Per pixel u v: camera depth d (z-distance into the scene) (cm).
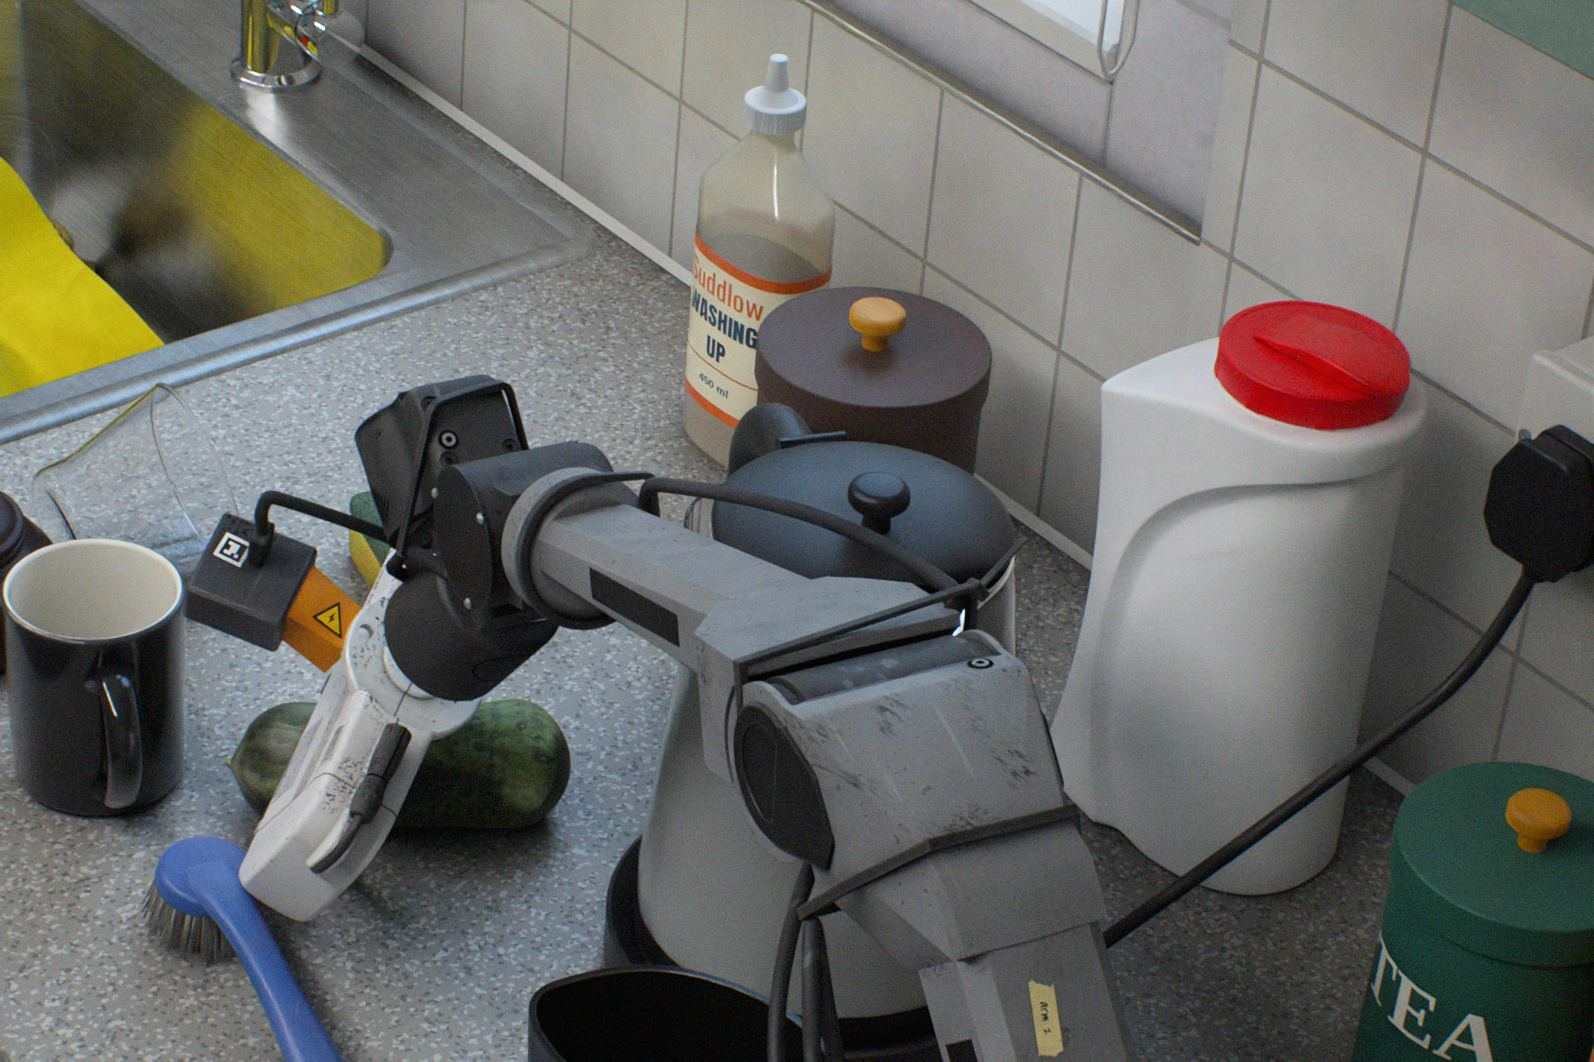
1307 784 164.4
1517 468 152.7
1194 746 164.2
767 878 151.0
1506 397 162.0
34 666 161.4
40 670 161.3
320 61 217.4
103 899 161.1
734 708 122.8
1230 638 160.6
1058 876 116.6
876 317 176.0
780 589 127.8
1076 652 170.8
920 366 176.4
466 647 150.4
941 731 119.2
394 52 225.4
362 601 180.8
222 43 227.5
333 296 203.6
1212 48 171.5
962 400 175.0
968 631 124.4
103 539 166.4
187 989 156.7
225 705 173.2
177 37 227.8
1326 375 155.4
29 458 188.9
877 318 176.0
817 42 192.7
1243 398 155.8
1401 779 174.4
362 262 212.4
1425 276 163.7
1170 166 176.3
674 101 204.2
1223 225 172.9
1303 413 154.5
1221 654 161.2
